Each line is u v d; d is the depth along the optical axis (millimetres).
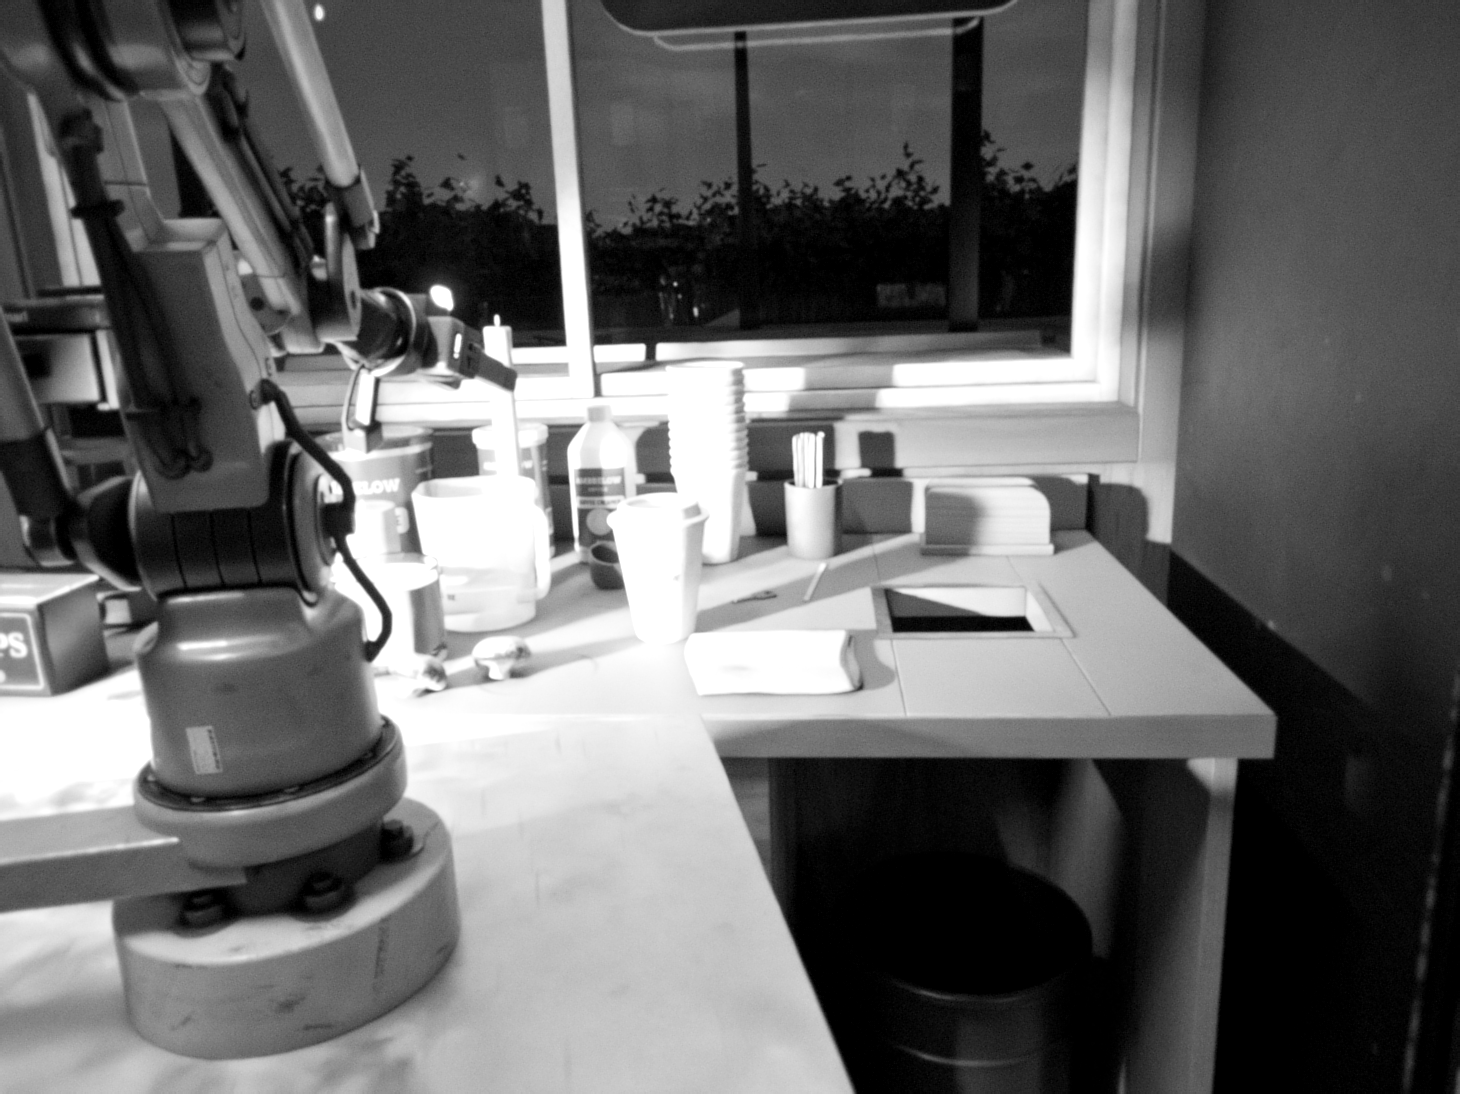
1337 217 883
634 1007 452
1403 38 782
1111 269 1336
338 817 443
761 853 860
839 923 1128
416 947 465
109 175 363
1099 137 1326
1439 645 748
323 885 448
